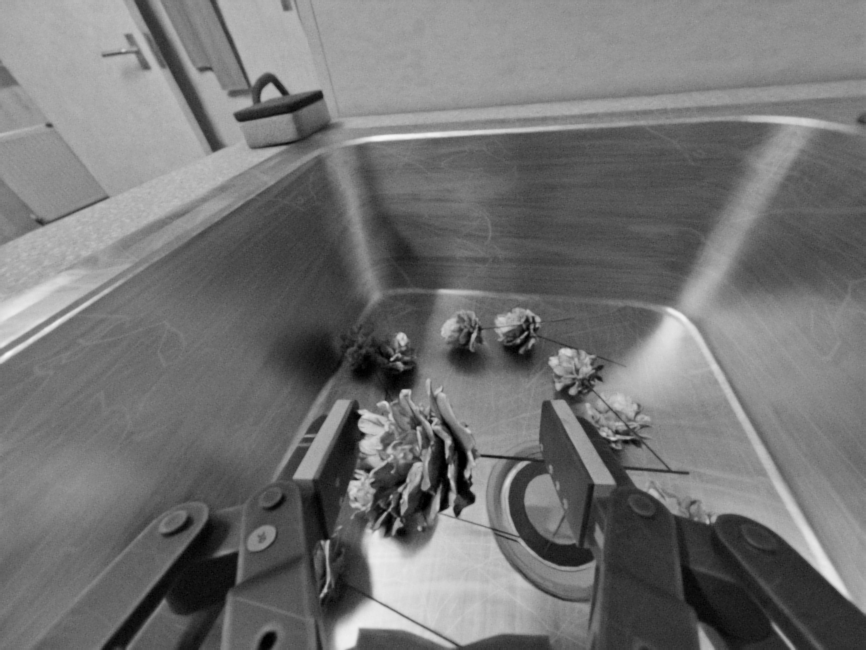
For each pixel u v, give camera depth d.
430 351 0.316
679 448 0.225
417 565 0.190
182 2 1.215
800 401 0.199
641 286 0.326
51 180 2.559
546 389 0.271
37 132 2.464
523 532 0.197
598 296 0.344
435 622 0.171
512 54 0.325
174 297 0.165
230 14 1.248
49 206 2.562
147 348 0.154
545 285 0.350
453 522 0.205
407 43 0.338
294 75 1.345
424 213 0.329
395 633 0.050
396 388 0.287
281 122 0.297
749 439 0.224
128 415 0.147
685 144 0.246
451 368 0.298
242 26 1.266
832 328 0.186
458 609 0.174
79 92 1.419
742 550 0.059
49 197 2.555
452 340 0.294
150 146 1.520
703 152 0.246
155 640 0.064
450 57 0.338
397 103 0.378
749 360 0.240
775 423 0.213
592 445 0.087
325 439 0.092
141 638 0.064
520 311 0.301
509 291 0.365
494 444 0.240
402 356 0.274
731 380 0.254
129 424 0.147
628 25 0.294
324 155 0.284
